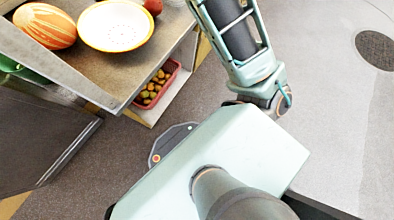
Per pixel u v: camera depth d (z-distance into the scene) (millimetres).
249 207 79
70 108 799
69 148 975
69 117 828
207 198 120
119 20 479
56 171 989
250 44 240
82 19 420
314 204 205
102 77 422
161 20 509
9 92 518
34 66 181
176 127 980
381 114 1501
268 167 228
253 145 236
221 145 230
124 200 218
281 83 292
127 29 475
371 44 1802
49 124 738
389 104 1552
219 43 226
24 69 997
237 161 226
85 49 443
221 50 236
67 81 231
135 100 967
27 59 171
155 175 228
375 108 1516
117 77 427
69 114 814
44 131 735
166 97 1001
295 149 241
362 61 1699
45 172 904
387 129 1454
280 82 272
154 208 195
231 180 134
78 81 249
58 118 766
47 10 351
